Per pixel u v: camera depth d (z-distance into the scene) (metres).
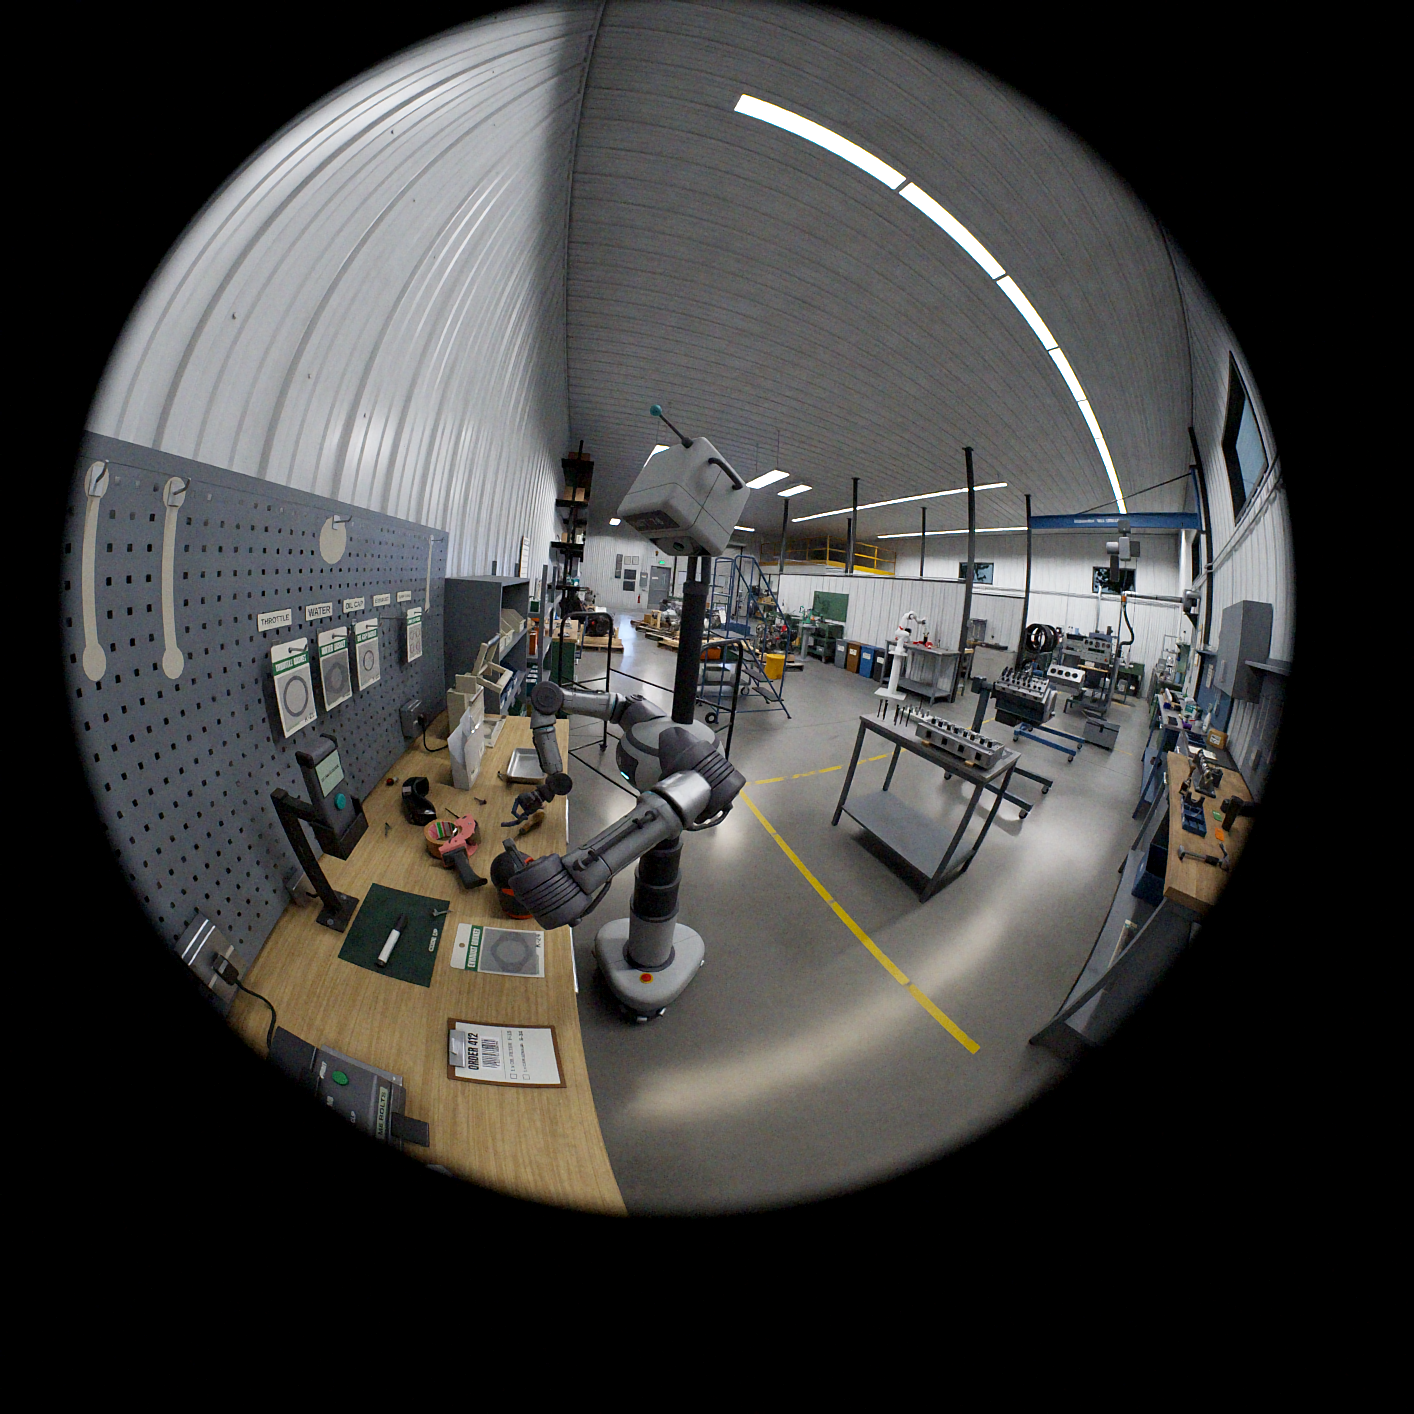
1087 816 1.144
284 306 0.181
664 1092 0.319
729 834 1.920
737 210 1.511
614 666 5.896
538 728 0.792
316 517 0.497
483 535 1.980
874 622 6.787
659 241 1.927
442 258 0.590
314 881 0.246
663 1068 0.426
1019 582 8.168
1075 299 0.781
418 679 1.058
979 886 1.070
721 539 0.671
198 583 0.166
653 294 2.676
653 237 1.884
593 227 1.733
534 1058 0.162
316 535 0.471
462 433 1.291
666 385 4.647
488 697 1.423
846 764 2.876
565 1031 0.230
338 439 0.517
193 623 0.156
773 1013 0.663
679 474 0.598
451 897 0.446
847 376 3.646
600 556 15.864
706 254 2.059
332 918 0.240
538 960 0.364
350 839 0.277
